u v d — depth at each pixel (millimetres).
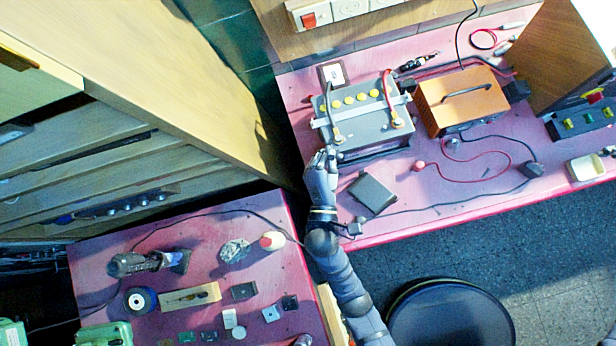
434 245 1752
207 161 745
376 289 1751
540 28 817
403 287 1733
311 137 1085
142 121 497
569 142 959
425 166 997
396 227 989
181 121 541
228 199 1975
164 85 524
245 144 879
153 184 846
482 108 898
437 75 1063
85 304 1140
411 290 1560
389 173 1024
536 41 854
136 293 1073
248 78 1122
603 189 1669
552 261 1642
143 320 1097
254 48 966
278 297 1047
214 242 1115
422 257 1749
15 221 852
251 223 1109
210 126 667
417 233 979
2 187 636
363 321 901
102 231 1390
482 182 977
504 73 1032
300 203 1410
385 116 871
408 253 1764
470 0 941
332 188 766
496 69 1031
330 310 1100
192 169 838
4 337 706
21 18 270
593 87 776
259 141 1058
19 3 271
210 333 1053
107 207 988
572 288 1599
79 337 1071
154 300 1088
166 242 1140
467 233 1739
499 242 1704
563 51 768
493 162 984
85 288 1152
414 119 1029
